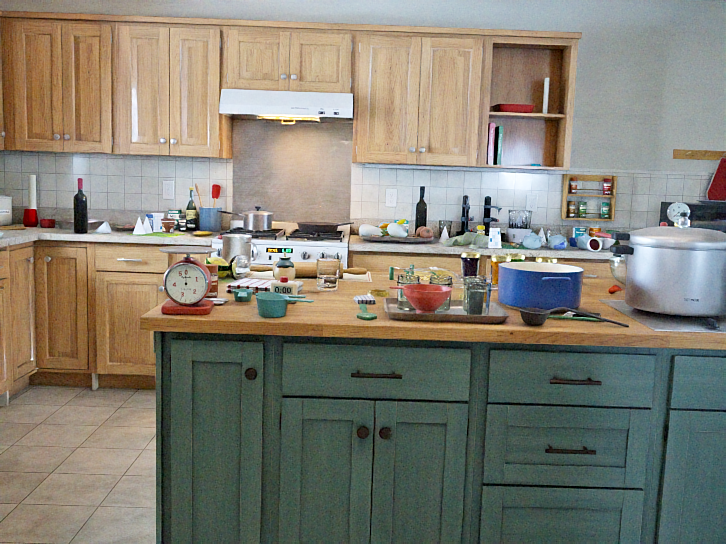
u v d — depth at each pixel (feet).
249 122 15.717
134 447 11.695
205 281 6.761
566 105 15.126
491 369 6.754
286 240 14.136
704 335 6.642
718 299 7.238
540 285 7.400
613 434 6.869
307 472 6.899
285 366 6.738
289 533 6.949
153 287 14.223
